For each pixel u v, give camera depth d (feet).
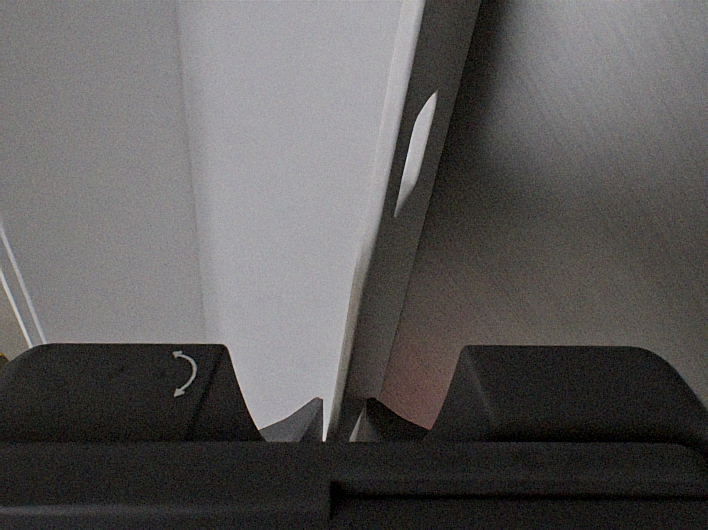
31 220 0.408
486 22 0.397
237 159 0.549
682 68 0.367
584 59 0.386
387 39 0.419
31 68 0.365
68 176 0.426
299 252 0.591
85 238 0.468
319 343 0.670
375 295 0.313
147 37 0.455
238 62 0.483
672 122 0.388
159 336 0.641
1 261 0.400
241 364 0.766
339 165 0.504
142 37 0.450
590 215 0.451
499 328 0.560
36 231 0.416
